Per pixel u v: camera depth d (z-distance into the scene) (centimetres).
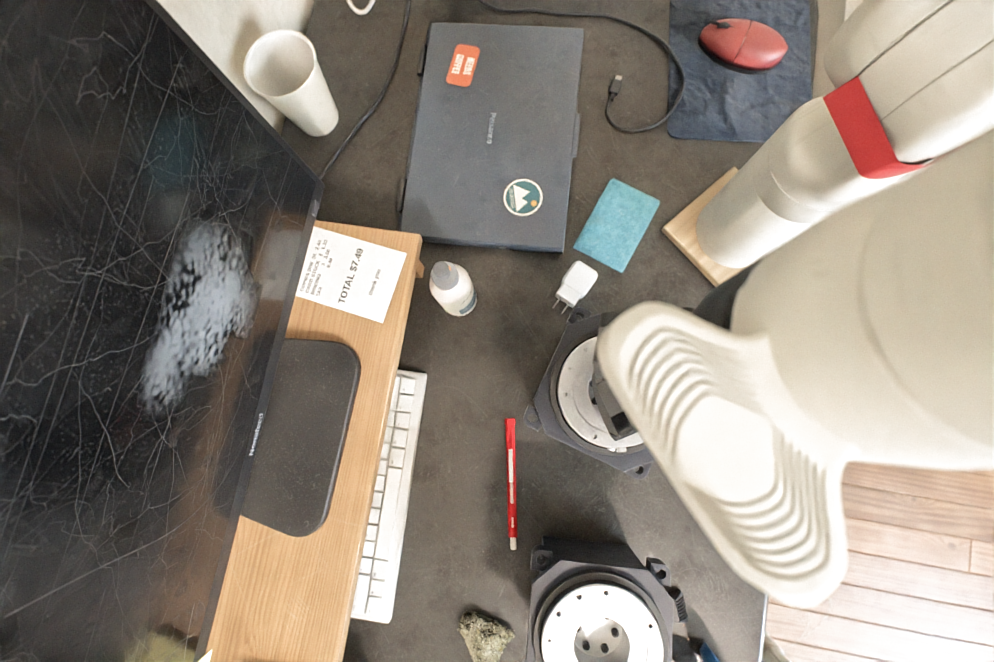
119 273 25.4
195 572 37.2
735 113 58.7
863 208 11.0
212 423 35.9
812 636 115.0
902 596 114.5
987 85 23.6
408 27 64.7
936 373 8.6
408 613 54.0
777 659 88.8
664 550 52.6
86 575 27.0
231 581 47.2
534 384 56.4
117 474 27.9
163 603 34.1
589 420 42.1
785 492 12.1
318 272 50.9
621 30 61.9
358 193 61.8
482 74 60.4
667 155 59.0
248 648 46.1
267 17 60.0
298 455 47.1
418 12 64.9
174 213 28.4
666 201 58.1
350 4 65.5
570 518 53.9
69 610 26.3
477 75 60.4
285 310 43.5
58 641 25.9
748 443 12.3
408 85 63.4
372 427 48.2
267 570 47.0
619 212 57.0
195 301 31.5
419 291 59.2
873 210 10.4
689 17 61.0
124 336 26.5
